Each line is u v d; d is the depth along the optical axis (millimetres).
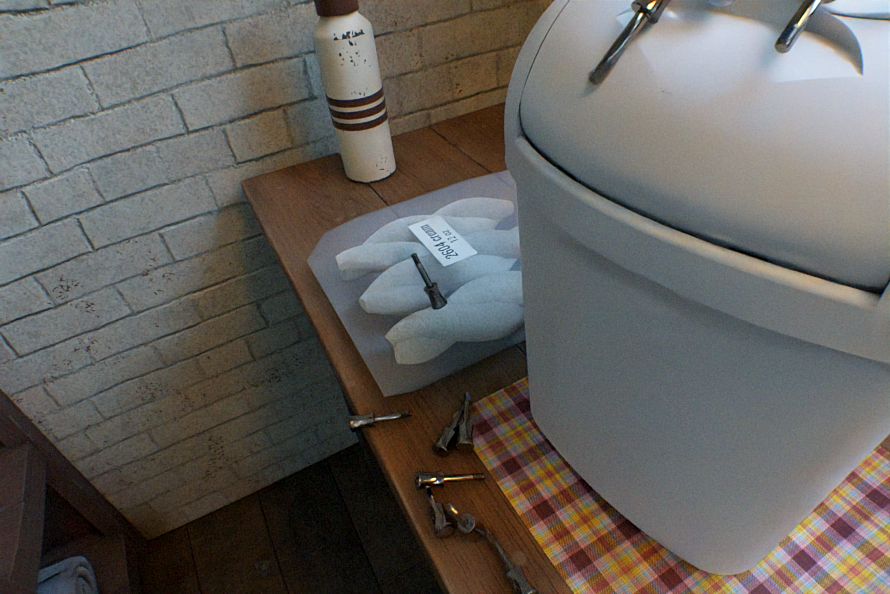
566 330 344
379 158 844
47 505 1117
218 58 821
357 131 807
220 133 886
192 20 774
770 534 312
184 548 1322
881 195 169
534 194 292
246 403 1243
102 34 727
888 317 181
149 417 1136
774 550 380
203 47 803
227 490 1378
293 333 1192
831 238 181
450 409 507
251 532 1345
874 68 174
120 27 733
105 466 1150
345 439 1488
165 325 1034
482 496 439
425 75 998
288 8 828
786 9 210
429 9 933
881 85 171
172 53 786
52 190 808
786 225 189
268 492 1427
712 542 343
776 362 230
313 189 866
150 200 892
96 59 741
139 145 836
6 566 789
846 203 175
